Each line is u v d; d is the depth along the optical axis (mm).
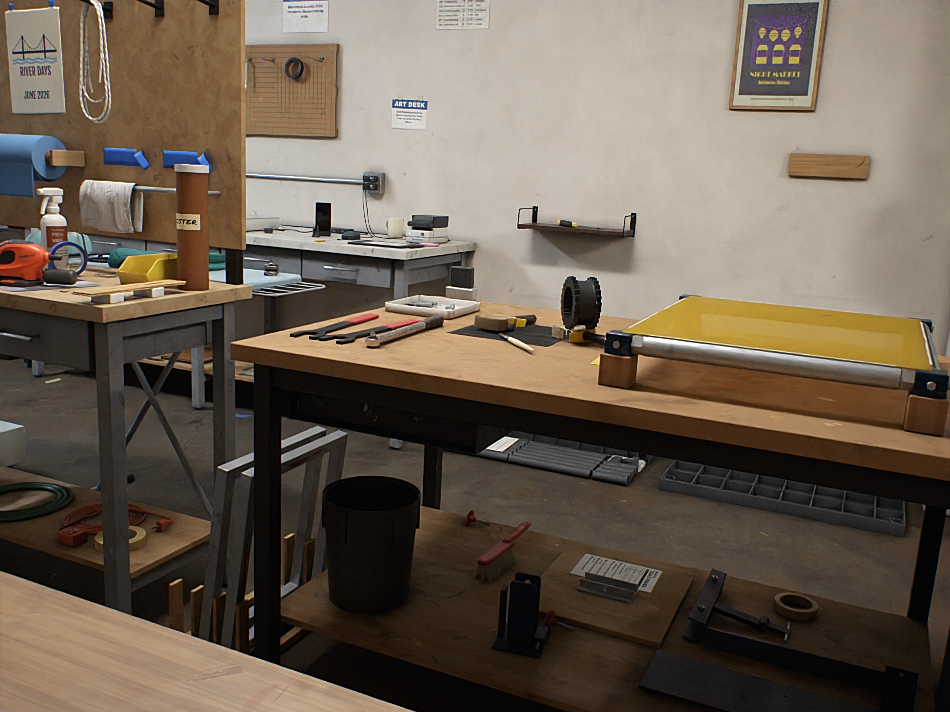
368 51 4390
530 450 3928
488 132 4191
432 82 4271
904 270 3532
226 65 2345
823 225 3632
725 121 3727
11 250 2216
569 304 2109
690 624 2100
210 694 581
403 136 4386
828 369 1501
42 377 4872
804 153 3617
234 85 2345
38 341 2169
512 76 4094
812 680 1905
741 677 1870
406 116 4358
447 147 4294
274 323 4855
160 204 2524
